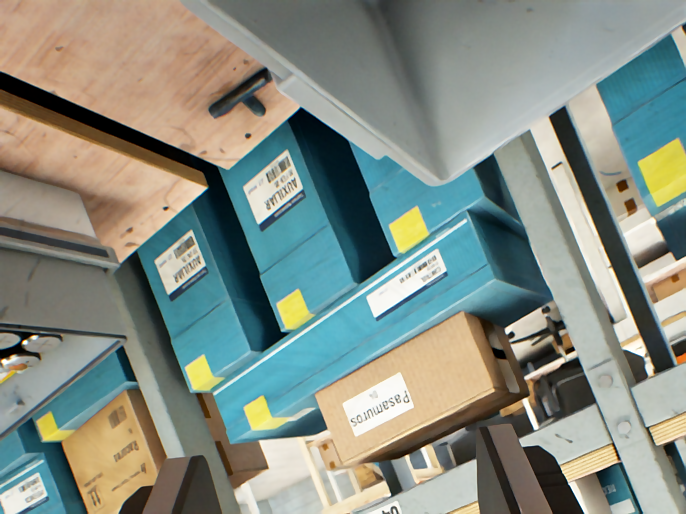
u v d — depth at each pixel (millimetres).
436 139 559
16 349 617
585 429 617
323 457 5091
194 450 855
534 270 766
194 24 526
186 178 697
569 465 631
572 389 4701
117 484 941
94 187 656
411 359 717
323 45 429
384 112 490
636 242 4142
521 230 749
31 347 611
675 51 552
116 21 498
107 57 524
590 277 640
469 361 692
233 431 836
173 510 115
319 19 441
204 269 796
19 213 590
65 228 626
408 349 717
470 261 653
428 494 697
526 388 801
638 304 1033
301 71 382
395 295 698
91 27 494
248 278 833
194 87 585
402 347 720
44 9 468
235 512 876
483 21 531
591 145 2712
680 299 2590
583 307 601
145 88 566
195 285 805
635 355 6049
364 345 725
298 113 744
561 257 603
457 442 6932
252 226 758
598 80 511
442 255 666
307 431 939
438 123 557
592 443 616
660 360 1031
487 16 530
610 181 3120
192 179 704
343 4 501
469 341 690
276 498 8068
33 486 1018
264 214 748
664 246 4455
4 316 543
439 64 550
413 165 524
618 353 619
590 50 502
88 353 668
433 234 667
